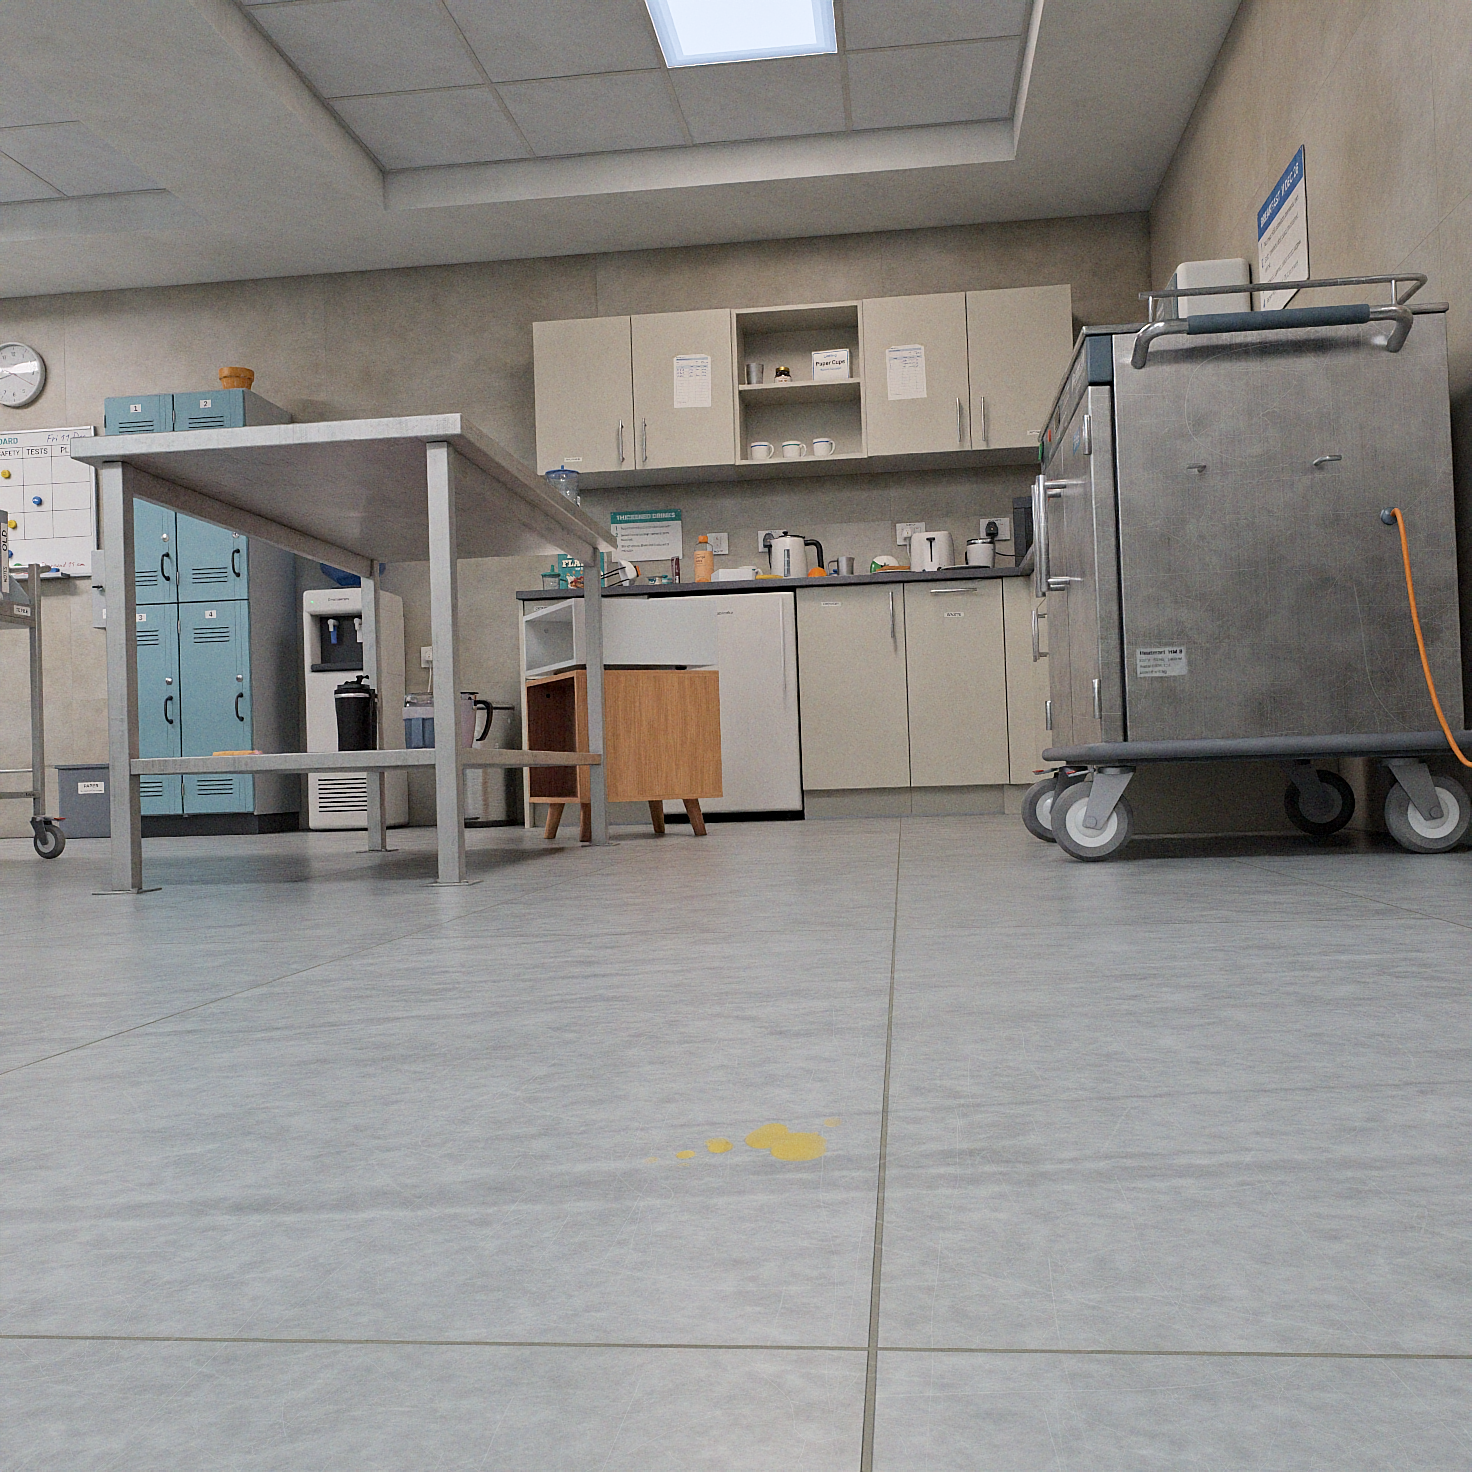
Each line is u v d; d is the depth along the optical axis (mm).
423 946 1635
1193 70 4590
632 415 5658
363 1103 842
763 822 5190
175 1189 674
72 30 4127
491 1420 420
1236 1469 377
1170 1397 421
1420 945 1370
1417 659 2490
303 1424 422
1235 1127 723
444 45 4573
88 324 6279
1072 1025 1016
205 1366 466
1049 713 3395
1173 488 2544
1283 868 2341
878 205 5609
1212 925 1587
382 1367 461
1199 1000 1102
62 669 6263
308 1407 433
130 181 5516
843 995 1184
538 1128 768
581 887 2429
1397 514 2454
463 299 6082
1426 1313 477
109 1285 546
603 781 3855
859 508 5869
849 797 5335
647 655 4161
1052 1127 735
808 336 5887
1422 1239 549
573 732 4468
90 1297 534
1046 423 3232
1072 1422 407
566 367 5693
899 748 5253
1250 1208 593
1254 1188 620
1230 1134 710
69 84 4441
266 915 2096
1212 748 2495
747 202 5537
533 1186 660
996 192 5520
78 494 6252
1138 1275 521
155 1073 952
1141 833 3552
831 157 5305
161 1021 1166
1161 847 2991
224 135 4823
